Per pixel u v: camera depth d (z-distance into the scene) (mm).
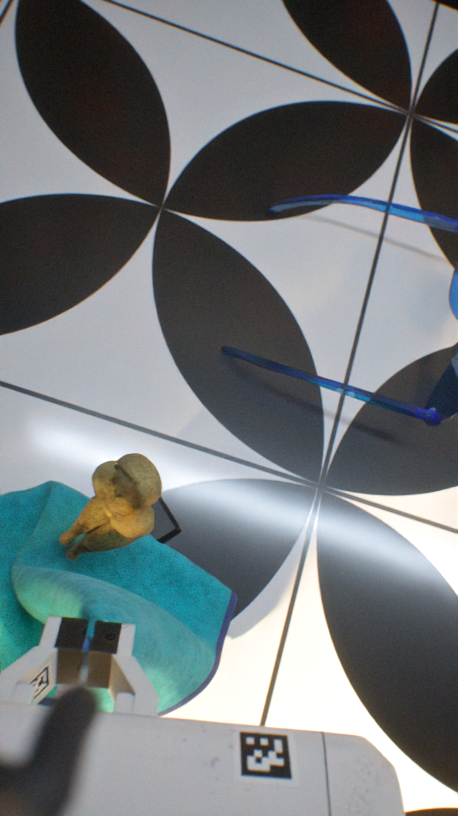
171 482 429
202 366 455
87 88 499
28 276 451
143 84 508
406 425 469
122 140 492
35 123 483
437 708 420
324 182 512
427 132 543
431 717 418
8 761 55
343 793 198
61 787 52
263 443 447
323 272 491
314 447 453
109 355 445
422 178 530
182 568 406
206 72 521
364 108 539
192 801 189
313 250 494
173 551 407
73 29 511
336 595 428
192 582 407
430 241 515
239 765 200
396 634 428
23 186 468
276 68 534
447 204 527
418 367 483
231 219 490
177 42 525
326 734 216
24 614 383
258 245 487
